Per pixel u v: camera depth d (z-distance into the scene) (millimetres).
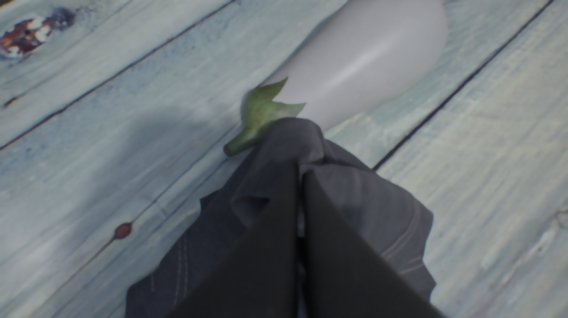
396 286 75
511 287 249
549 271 254
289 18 343
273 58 324
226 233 236
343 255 87
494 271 253
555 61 329
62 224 261
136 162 281
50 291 243
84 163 280
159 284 241
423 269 235
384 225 198
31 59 319
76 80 311
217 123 297
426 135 296
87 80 311
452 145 292
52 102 302
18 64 316
